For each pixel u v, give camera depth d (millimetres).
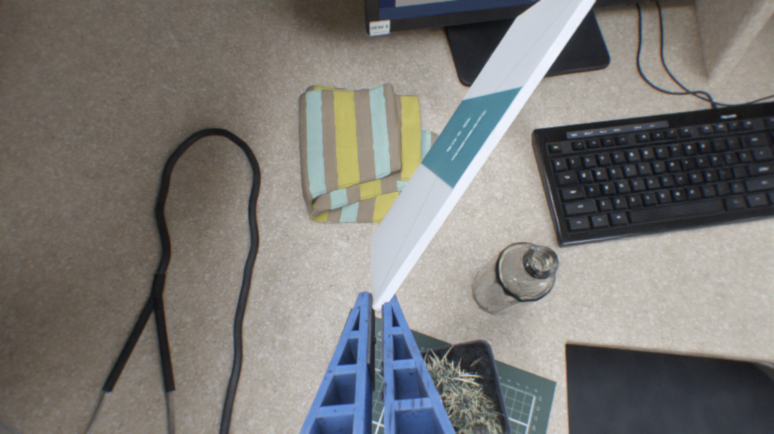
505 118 172
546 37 180
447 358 431
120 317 514
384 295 182
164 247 532
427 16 564
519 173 592
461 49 635
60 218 547
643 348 532
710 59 639
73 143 579
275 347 511
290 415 489
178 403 489
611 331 532
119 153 577
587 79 643
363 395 146
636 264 559
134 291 524
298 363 506
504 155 599
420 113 614
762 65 662
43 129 583
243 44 637
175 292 525
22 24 632
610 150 584
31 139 578
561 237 552
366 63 636
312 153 564
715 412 792
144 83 611
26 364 495
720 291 553
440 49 648
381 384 500
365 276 540
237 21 649
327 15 659
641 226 560
